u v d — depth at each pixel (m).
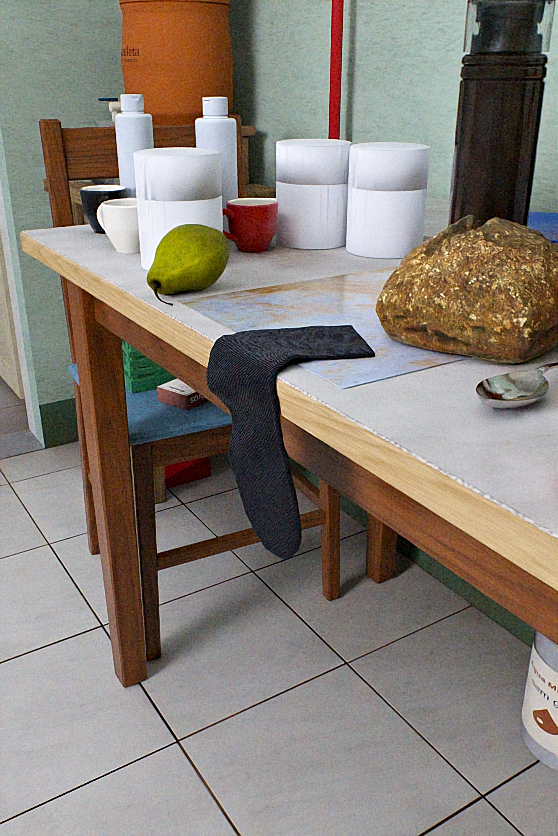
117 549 1.214
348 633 1.458
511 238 0.588
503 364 0.581
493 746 1.214
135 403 1.306
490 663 1.385
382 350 0.605
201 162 0.797
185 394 1.274
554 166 1.156
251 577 1.618
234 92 1.864
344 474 0.619
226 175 0.950
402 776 1.162
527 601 0.476
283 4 1.626
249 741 1.222
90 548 1.683
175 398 1.287
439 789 1.141
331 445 0.512
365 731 1.241
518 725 1.254
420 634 1.456
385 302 0.603
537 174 1.184
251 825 1.086
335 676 1.354
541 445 0.455
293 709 1.284
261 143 1.814
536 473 0.423
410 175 0.871
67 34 1.832
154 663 1.383
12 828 1.081
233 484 1.981
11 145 1.851
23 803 1.118
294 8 1.598
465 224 0.634
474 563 0.510
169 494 1.933
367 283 0.796
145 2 1.583
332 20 1.420
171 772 1.168
